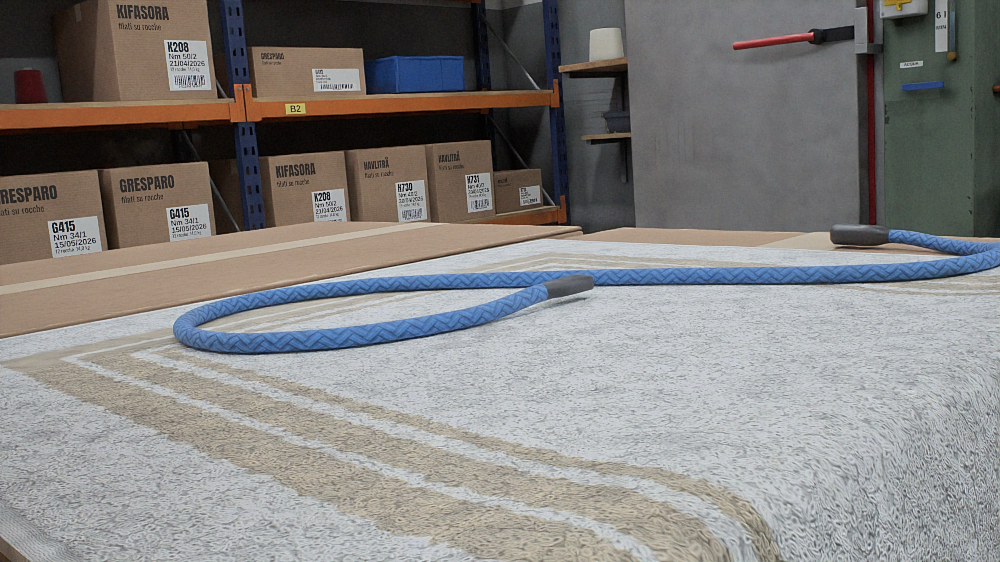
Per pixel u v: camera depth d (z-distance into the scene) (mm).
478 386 279
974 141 2419
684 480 186
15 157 3572
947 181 2479
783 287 400
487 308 365
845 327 320
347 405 269
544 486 193
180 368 331
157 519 194
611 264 504
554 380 278
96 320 480
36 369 347
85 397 299
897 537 204
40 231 3086
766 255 496
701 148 2938
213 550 177
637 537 164
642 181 3121
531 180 4829
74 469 230
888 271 393
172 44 3372
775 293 388
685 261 496
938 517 219
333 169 3899
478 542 166
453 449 224
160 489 212
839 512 191
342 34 4585
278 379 304
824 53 2607
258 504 198
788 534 179
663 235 656
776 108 2736
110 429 261
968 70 2400
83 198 3175
